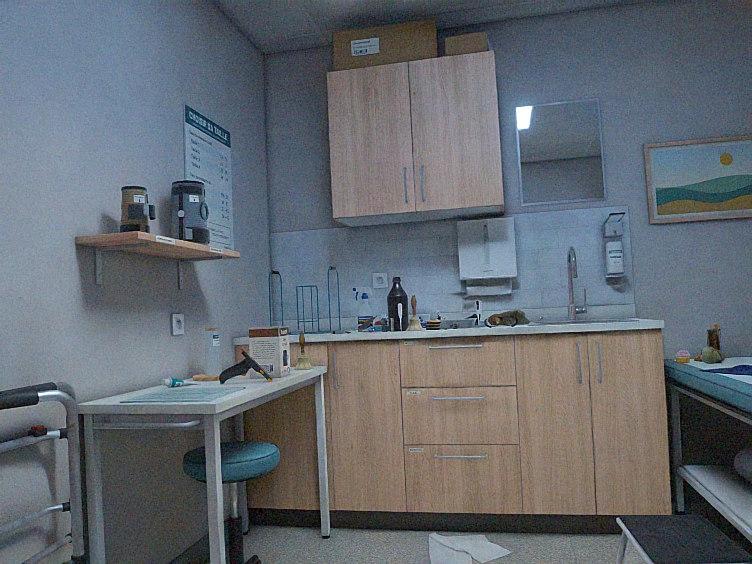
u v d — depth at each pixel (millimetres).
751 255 2732
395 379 2570
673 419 2582
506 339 2476
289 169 3241
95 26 1858
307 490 2636
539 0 2834
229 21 2867
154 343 2101
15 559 1432
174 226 2126
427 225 3059
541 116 2952
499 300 2968
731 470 2420
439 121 2751
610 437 2373
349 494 2594
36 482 1520
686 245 2796
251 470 1869
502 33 3021
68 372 1666
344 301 3139
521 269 2950
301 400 2657
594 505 2376
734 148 2756
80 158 1765
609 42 2906
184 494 2232
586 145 2900
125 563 1856
